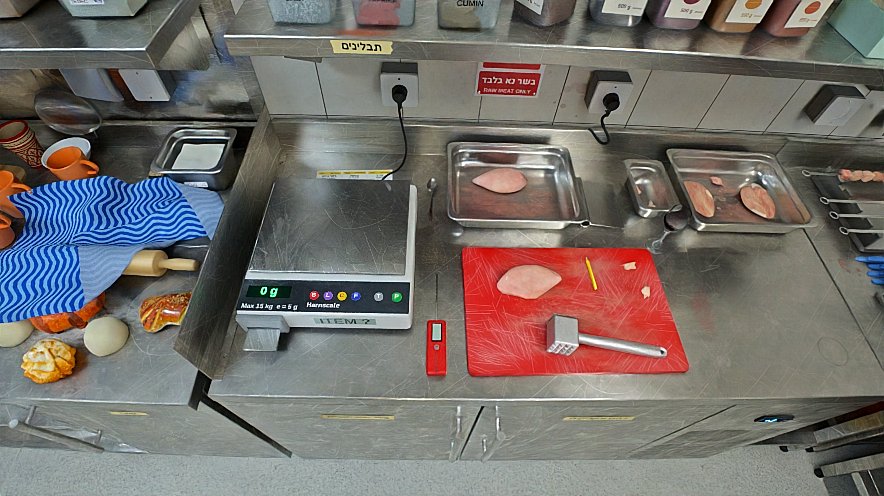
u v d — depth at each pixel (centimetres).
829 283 98.7
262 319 79.8
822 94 102.3
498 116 111.3
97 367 80.9
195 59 91.4
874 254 104.4
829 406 88.8
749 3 68.2
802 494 152.1
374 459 140.5
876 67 69.7
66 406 80.1
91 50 63.4
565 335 81.8
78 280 86.6
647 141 114.1
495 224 101.4
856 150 115.7
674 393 82.6
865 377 85.5
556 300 91.8
